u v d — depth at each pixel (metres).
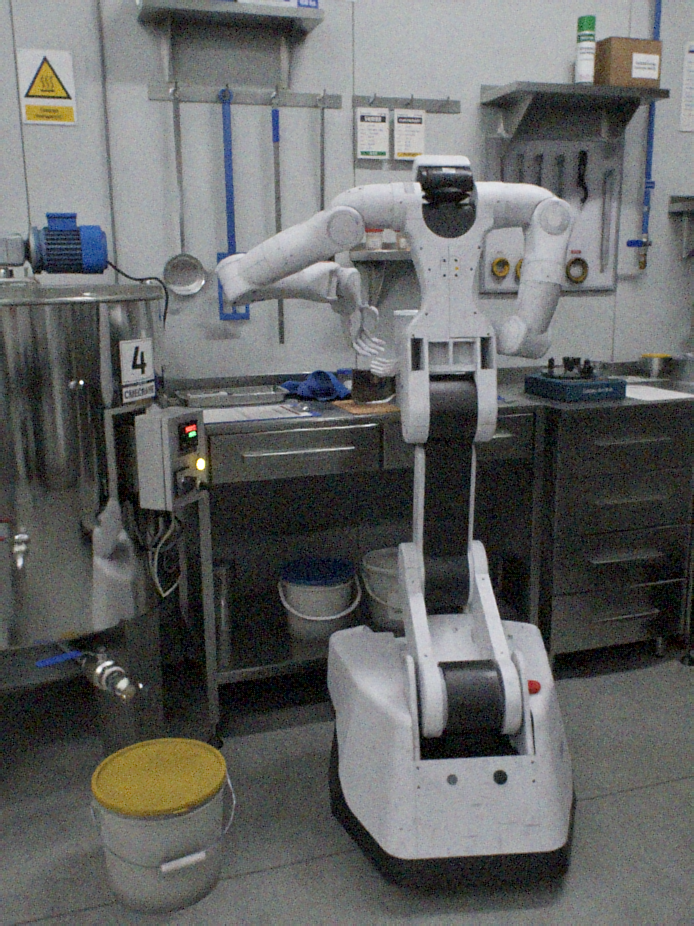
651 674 2.884
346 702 2.083
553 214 1.968
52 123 2.576
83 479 2.039
